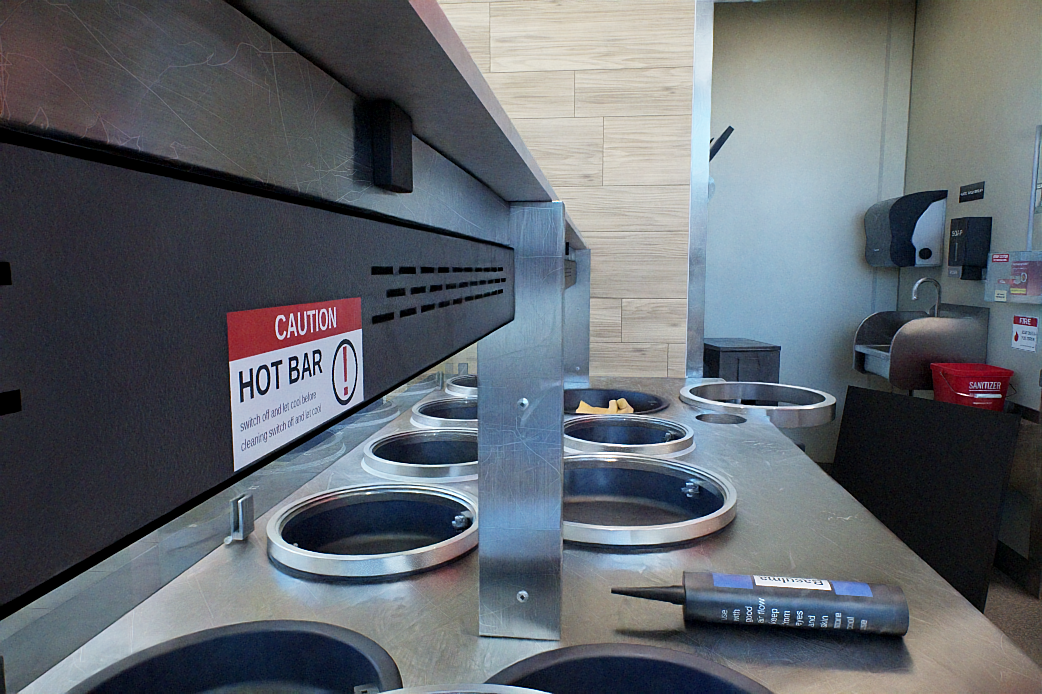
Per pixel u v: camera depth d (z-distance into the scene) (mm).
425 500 1087
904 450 2727
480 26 2301
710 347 3280
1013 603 2563
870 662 653
